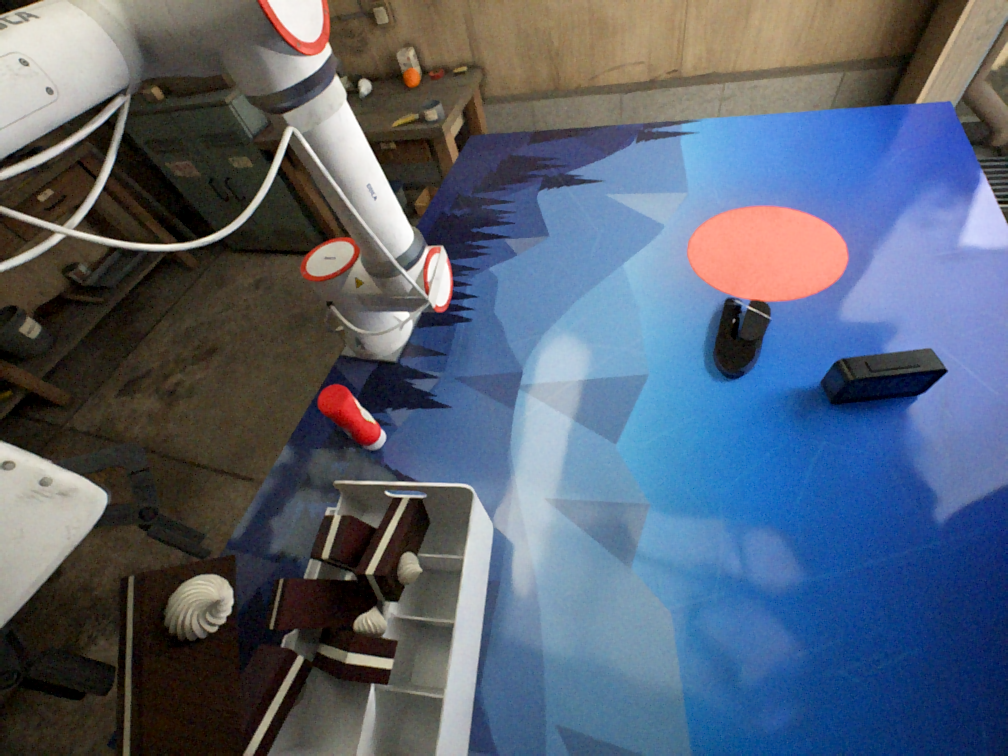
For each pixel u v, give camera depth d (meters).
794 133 1.065
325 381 0.928
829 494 0.601
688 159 1.097
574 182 1.145
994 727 0.447
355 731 0.502
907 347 0.696
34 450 2.218
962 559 0.530
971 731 0.449
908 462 0.602
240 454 1.914
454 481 0.732
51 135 2.576
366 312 0.839
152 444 2.064
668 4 1.549
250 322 2.439
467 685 0.527
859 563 0.549
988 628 0.490
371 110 1.886
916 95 1.412
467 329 0.926
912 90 1.443
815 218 0.893
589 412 0.752
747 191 0.983
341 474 0.788
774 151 1.042
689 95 1.763
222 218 2.598
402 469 0.767
